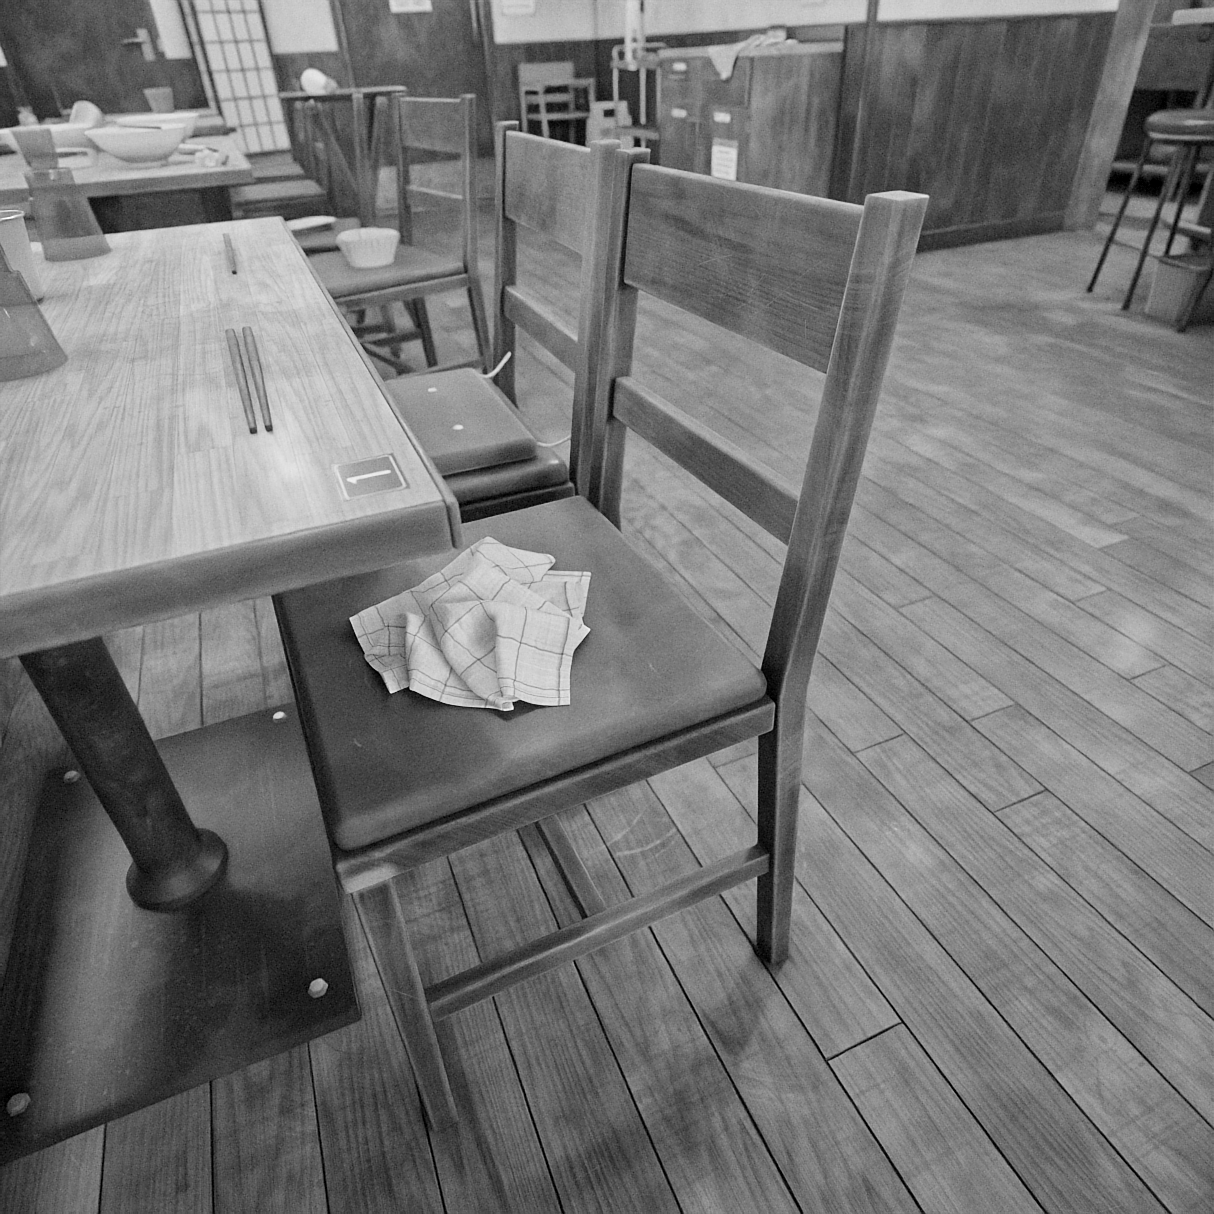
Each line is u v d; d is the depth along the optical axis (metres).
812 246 0.578
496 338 1.305
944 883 1.023
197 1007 0.916
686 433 0.774
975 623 1.466
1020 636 1.429
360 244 2.001
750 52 3.276
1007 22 3.485
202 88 4.727
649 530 1.792
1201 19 2.749
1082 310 3.022
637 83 5.088
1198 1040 0.854
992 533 1.723
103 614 0.367
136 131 1.735
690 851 1.079
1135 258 3.642
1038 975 0.919
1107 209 4.605
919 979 0.921
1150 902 0.989
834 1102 0.819
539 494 1.042
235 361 0.592
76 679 0.852
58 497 0.430
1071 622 1.457
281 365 0.600
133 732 0.926
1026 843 1.068
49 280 0.876
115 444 0.487
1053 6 3.532
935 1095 0.820
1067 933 0.960
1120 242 3.899
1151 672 1.337
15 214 0.784
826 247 0.565
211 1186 0.780
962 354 2.670
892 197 0.505
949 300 3.204
